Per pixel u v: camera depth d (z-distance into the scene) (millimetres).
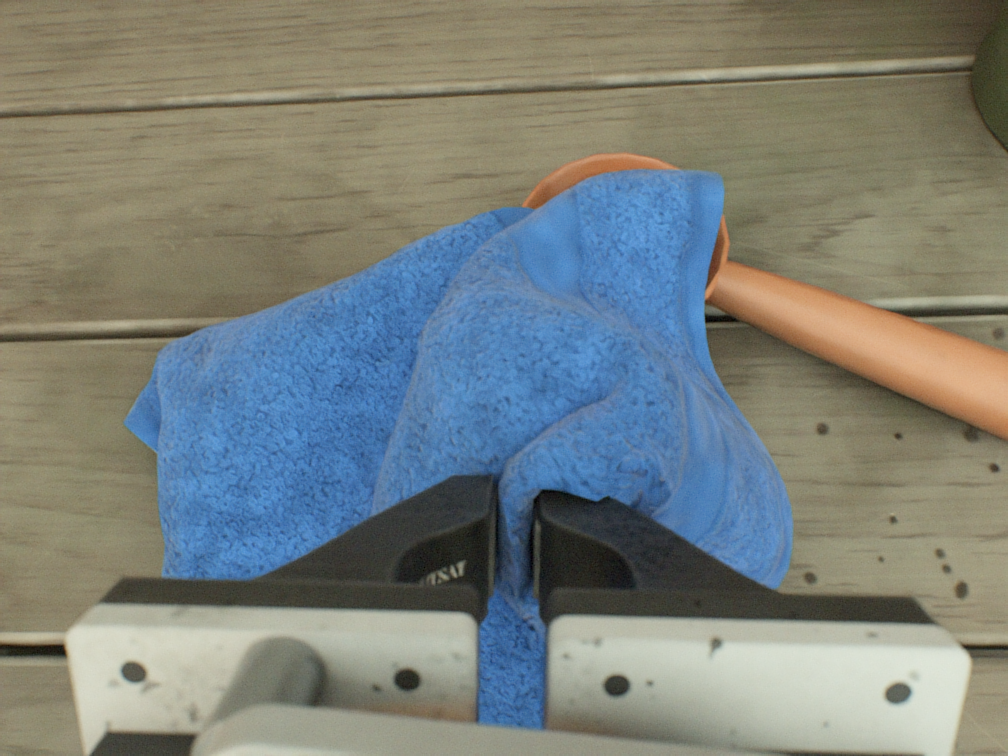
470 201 270
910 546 211
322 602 83
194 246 271
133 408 235
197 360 221
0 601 223
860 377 233
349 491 213
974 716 193
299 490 211
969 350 210
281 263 265
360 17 313
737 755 65
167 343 255
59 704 210
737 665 78
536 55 297
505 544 143
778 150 270
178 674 80
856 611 83
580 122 282
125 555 226
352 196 275
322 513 212
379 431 217
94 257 272
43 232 278
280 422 209
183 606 82
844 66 285
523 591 146
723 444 164
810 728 80
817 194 261
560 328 154
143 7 325
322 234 269
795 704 79
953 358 209
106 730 82
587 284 195
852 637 78
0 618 221
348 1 317
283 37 311
